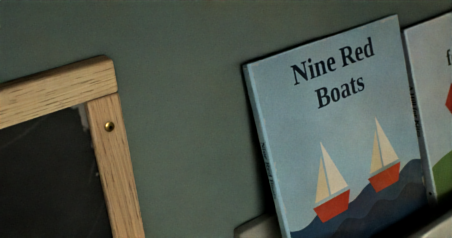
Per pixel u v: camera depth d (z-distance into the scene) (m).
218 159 0.492
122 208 0.426
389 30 0.550
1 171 0.365
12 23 0.345
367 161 0.548
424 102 0.592
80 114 0.384
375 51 0.542
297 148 0.497
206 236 0.519
